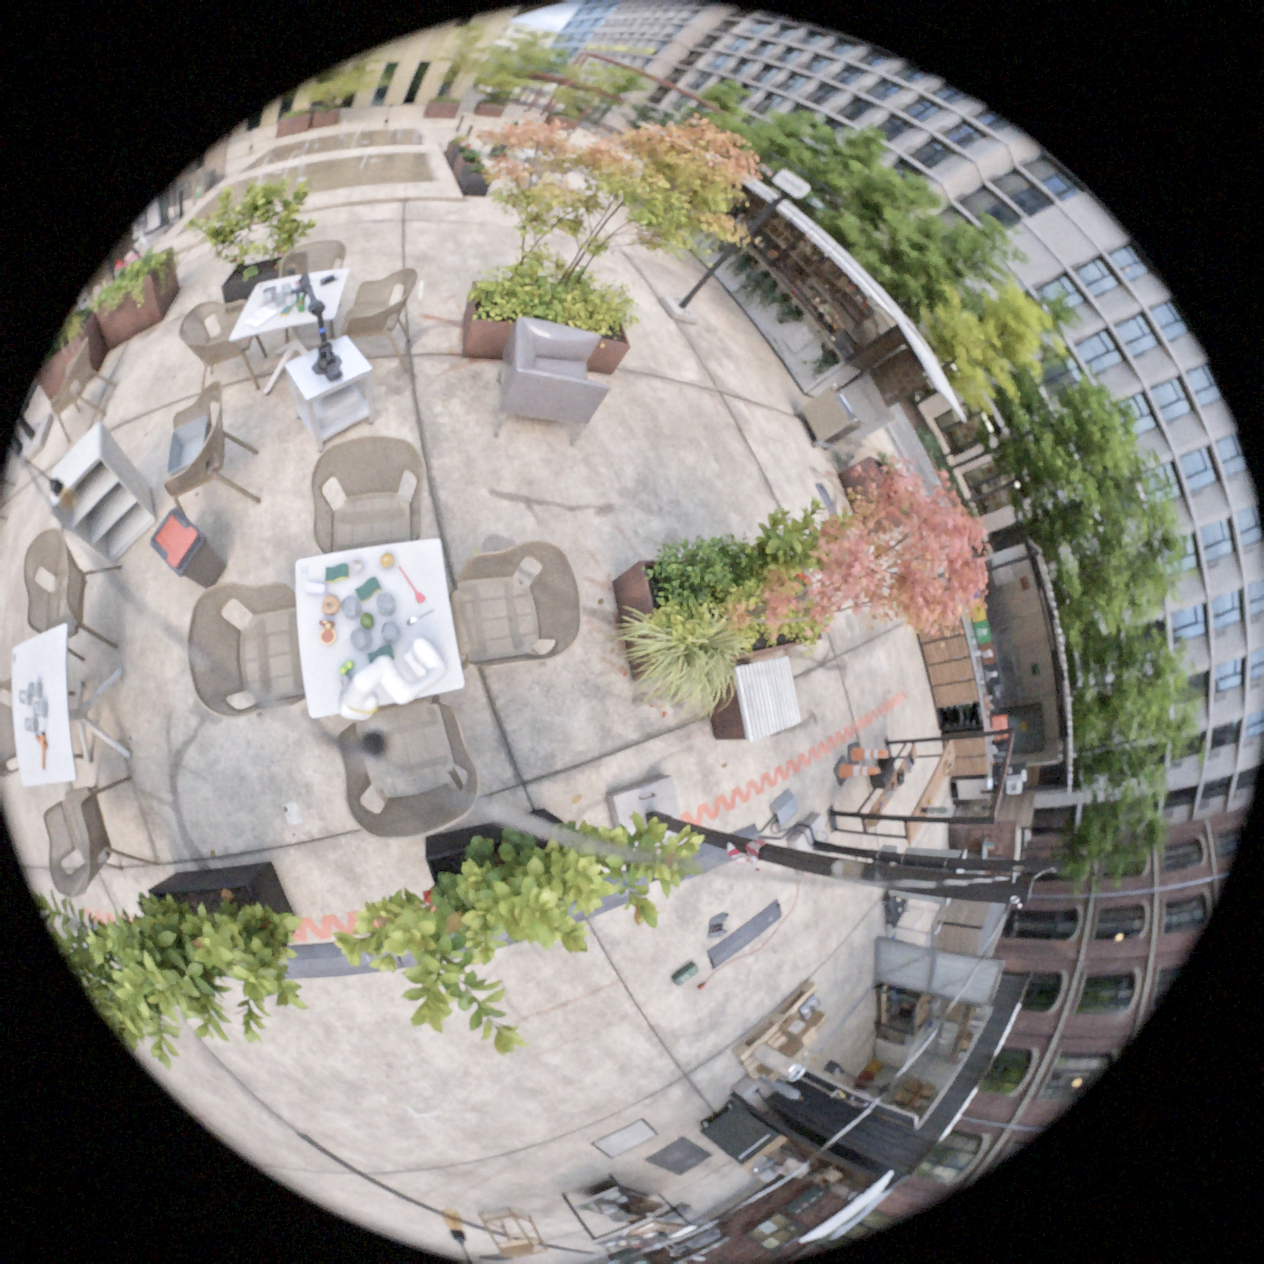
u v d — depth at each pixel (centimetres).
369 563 146.4
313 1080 84.1
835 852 294.2
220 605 113.6
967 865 183.5
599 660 271.6
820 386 535.4
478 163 286.7
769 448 442.1
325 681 128.9
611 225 459.6
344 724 185.5
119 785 85.8
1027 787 436.6
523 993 188.8
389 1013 142.6
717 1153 184.5
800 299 463.2
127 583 110.4
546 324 225.7
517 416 280.8
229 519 161.6
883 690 456.3
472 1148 107.9
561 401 242.0
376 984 147.2
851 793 382.3
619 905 236.0
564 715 251.5
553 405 244.7
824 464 512.6
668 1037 221.2
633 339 374.8
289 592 138.6
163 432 124.7
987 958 221.2
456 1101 129.9
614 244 435.9
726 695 285.4
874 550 177.5
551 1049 180.4
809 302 583.5
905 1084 247.7
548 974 200.8
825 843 310.0
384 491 179.8
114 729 92.0
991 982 204.4
